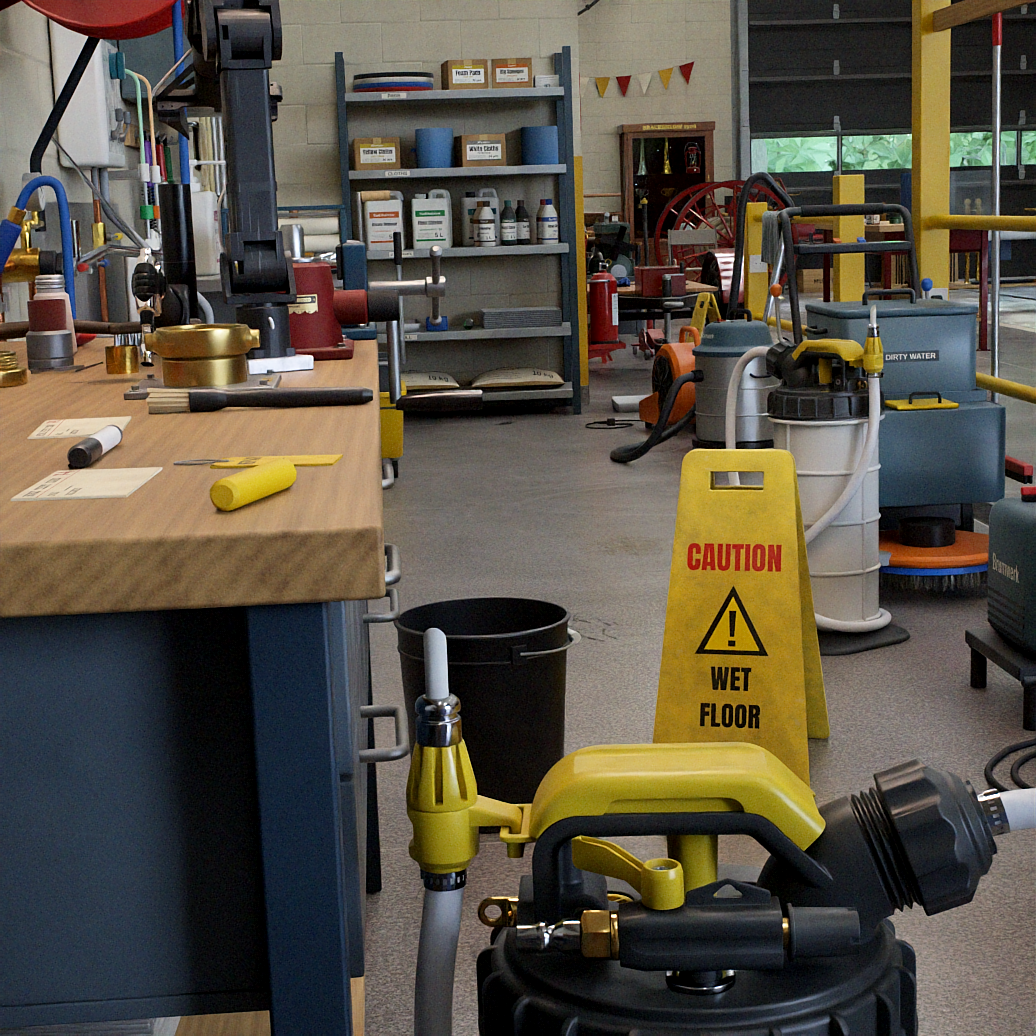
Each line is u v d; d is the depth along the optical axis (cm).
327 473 127.6
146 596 105.5
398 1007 248.4
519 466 755.8
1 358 201.5
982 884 285.4
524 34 942.5
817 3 2047.7
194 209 537.0
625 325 1478.4
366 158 904.5
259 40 205.9
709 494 340.4
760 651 335.2
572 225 916.2
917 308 498.4
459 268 960.2
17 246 360.6
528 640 310.5
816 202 2086.0
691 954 106.2
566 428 877.4
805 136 2071.8
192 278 272.7
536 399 975.0
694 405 792.7
